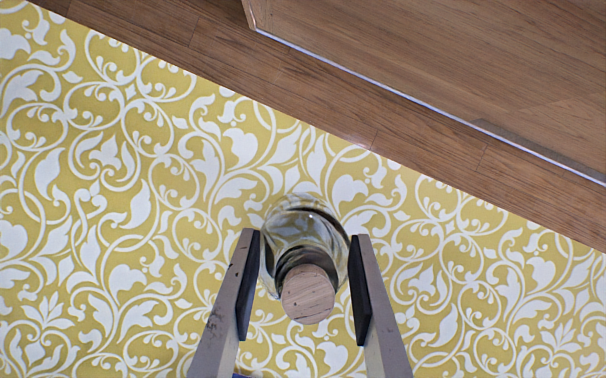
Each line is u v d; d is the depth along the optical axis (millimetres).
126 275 184
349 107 899
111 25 844
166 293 186
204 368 68
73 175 176
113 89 173
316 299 85
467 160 933
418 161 926
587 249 197
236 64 871
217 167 180
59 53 169
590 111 569
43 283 182
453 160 931
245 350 192
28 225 178
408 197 187
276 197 183
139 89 173
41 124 173
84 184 177
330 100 894
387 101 903
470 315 197
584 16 346
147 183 179
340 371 197
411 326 196
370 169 185
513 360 202
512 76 523
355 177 185
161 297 186
